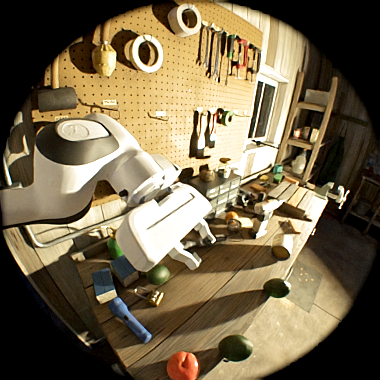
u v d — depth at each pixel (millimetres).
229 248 791
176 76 635
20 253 499
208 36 619
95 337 956
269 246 818
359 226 2479
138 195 270
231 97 903
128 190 260
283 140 1700
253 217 1025
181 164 852
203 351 430
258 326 1229
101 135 231
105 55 398
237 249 789
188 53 623
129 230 203
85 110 477
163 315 513
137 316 502
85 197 260
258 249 798
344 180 2772
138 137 638
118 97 528
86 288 562
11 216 199
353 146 2515
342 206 2905
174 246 241
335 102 2508
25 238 501
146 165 270
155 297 543
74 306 755
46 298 627
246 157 1347
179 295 578
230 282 637
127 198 266
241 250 785
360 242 2131
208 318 515
